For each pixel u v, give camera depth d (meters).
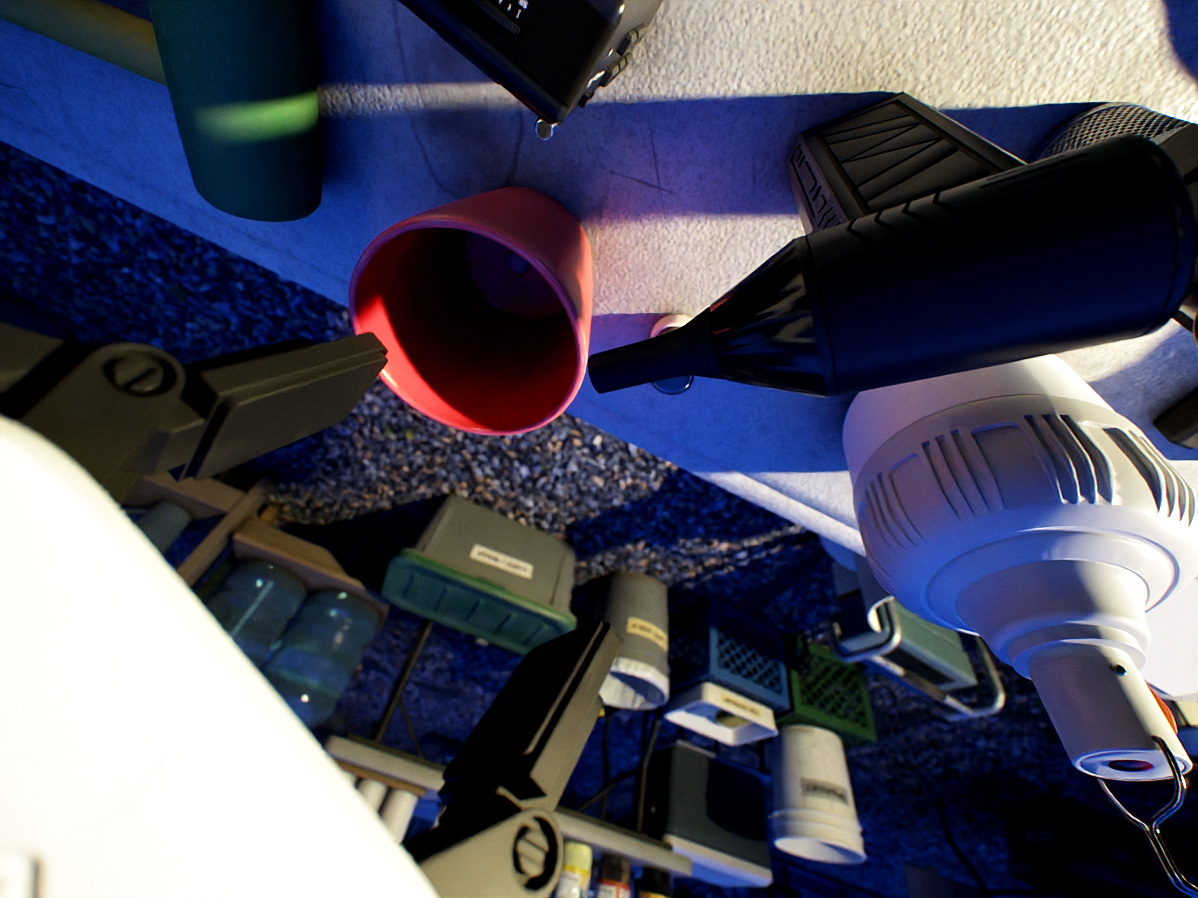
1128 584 0.182
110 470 0.070
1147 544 0.182
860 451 0.265
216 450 0.096
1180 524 0.179
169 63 0.202
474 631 1.687
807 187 0.182
